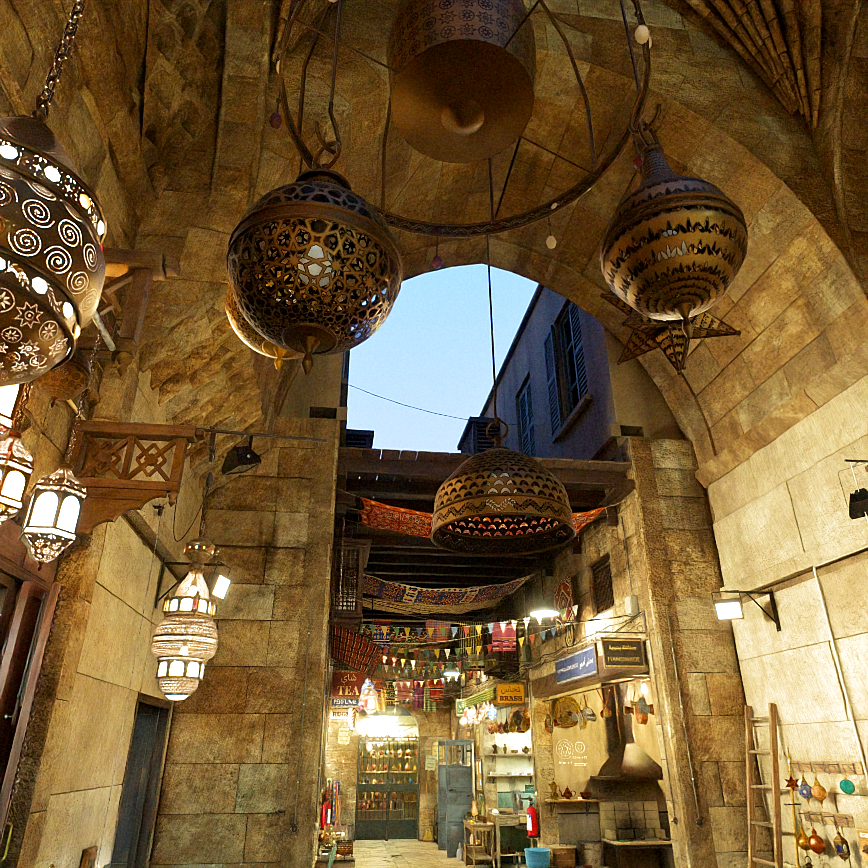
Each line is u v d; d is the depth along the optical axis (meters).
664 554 6.957
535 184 7.277
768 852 5.877
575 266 8.015
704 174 6.147
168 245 4.497
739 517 6.692
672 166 6.359
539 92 6.297
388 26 5.805
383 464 7.190
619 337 8.270
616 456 7.812
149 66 4.524
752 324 6.444
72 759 3.549
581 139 6.636
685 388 7.581
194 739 5.646
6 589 2.968
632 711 7.410
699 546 7.054
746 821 5.958
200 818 5.409
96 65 3.588
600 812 9.819
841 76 5.562
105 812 4.114
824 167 5.738
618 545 7.619
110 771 4.156
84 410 3.803
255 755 5.663
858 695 5.048
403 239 7.547
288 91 5.288
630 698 10.668
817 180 5.677
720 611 6.027
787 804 5.556
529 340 12.041
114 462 3.604
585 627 8.476
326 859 8.223
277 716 5.808
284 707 5.847
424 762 16.994
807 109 5.857
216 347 4.900
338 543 7.649
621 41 6.170
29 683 2.855
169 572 5.347
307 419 7.077
